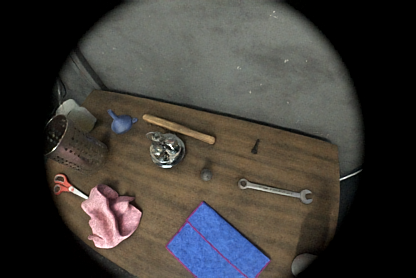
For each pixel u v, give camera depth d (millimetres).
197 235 345
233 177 410
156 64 441
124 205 356
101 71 550
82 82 674
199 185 405
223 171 419
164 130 493
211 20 282
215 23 285
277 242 329
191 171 424
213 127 488
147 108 541
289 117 463
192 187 403
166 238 348
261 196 382
